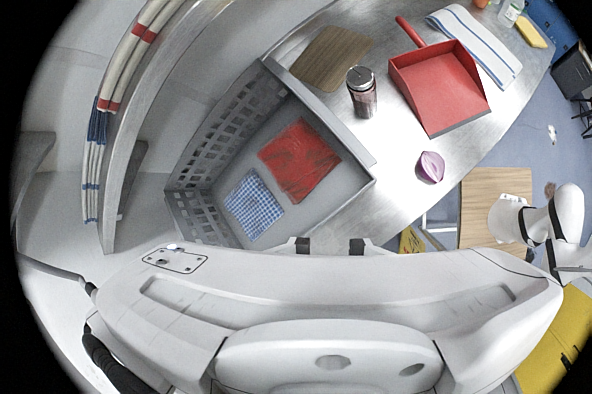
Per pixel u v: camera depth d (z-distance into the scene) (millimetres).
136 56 112
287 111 522
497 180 463
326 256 86
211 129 420
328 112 288
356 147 278
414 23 379
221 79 476
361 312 50
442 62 370
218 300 52
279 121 531
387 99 438
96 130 149
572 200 117
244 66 490
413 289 56
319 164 474
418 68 397
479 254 71
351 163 473
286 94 498
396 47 412
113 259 272
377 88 443
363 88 300
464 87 357
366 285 61
